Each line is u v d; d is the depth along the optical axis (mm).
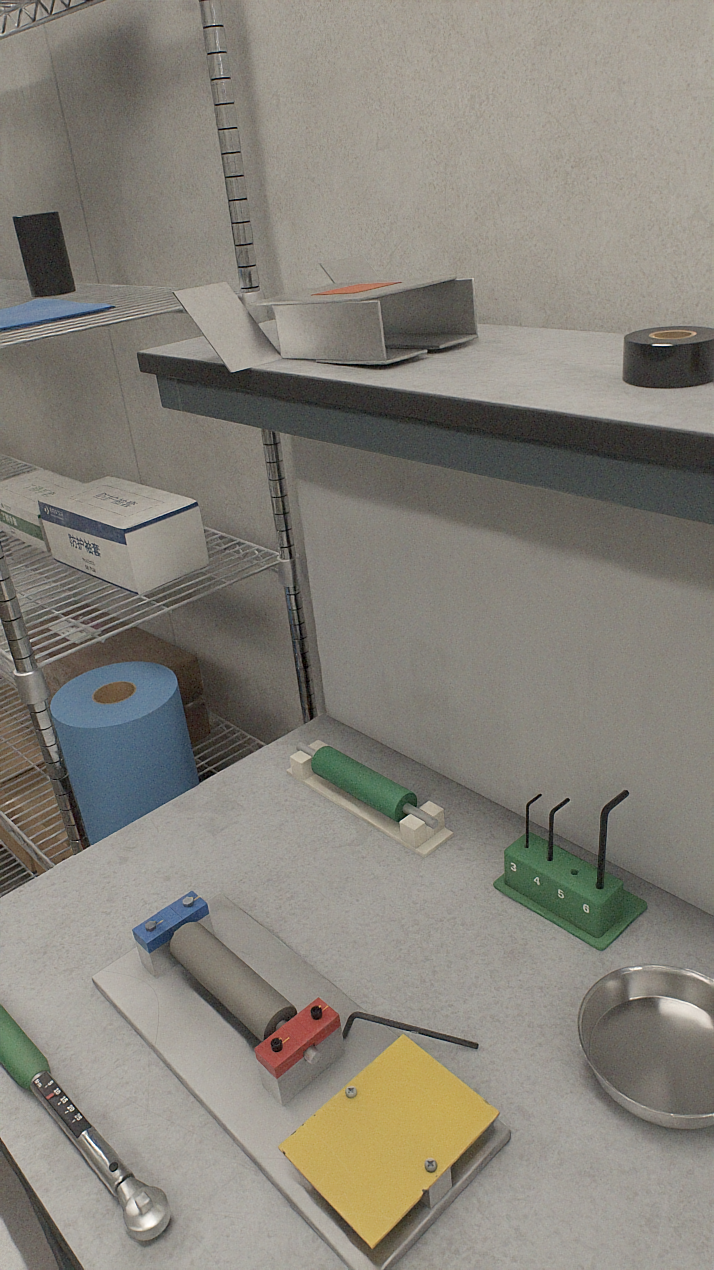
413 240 1013
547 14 806
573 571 887
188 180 1261
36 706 1126
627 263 840
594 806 991
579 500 850
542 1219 684
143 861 1084
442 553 1015
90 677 1415
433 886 1002
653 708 880
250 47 1081
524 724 1023
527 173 879
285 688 1603
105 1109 800
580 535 864
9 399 2008
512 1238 674
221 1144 761
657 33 746
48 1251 1431
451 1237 679
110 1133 779
